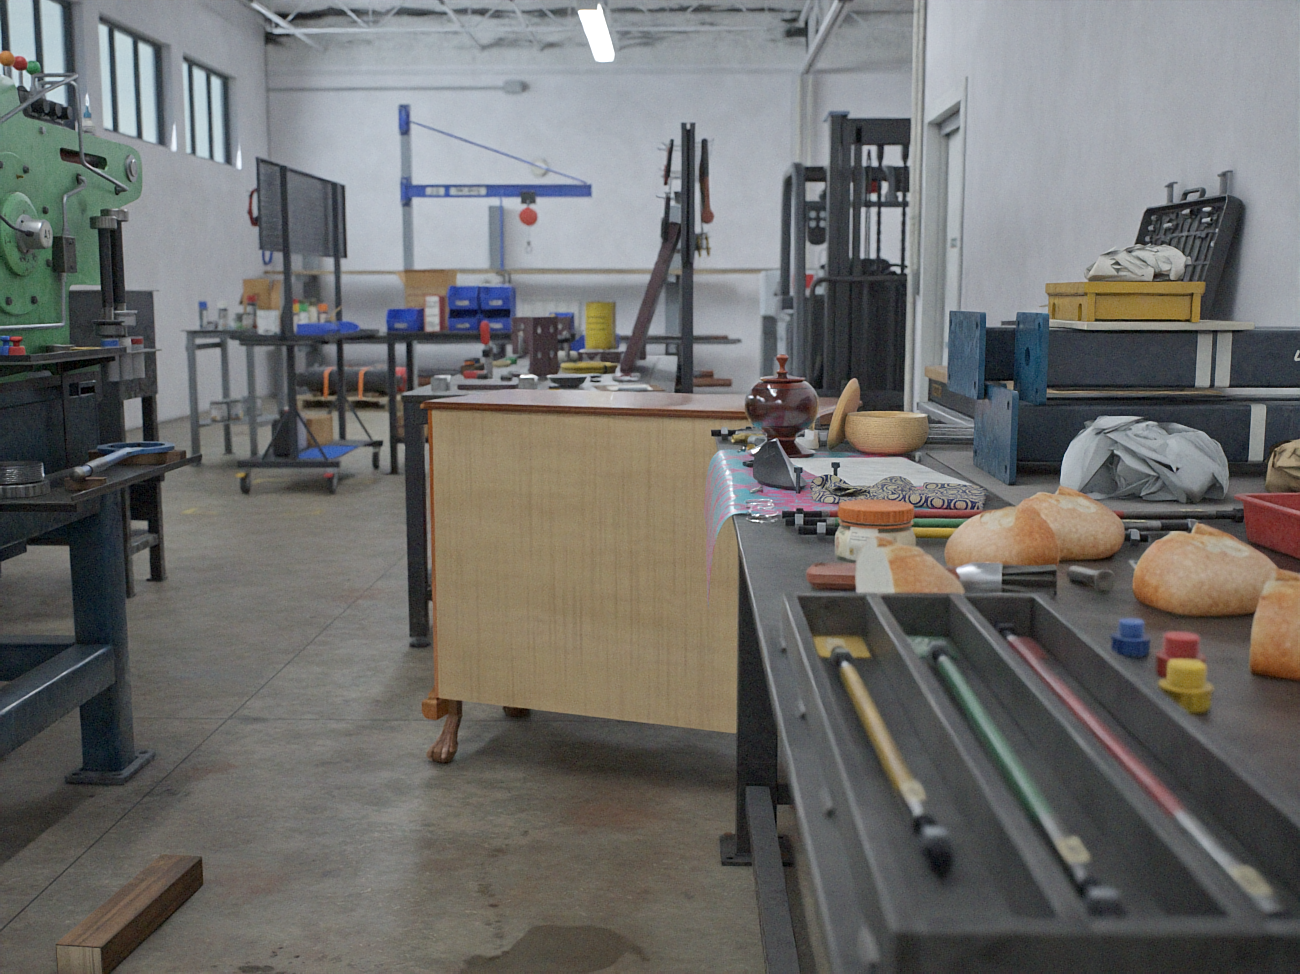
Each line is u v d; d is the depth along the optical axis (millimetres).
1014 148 5276
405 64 16337
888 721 929
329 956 2493
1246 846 716
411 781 3396
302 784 3374
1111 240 4074
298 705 4026
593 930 2596
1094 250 4244
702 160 5380
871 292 8899
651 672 3264
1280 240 2914
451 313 9199
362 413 14038
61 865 2888
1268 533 1547
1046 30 4808
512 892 2764
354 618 5114
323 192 9153
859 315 8813
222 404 9705
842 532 1459
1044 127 4835
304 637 4829
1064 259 4579
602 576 3277
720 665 3198
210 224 14496
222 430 12267
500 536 3363
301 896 2743
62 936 2566
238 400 9893
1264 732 904
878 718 887
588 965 2460
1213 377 2120
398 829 3090
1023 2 5135
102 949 2397
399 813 3186
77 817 3155
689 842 3018
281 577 5858
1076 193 4439
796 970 2102
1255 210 3042
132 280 12443
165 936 2568
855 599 1156
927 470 2247
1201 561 1239
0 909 2678
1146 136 3764
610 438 3222
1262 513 1555
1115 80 4036
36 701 2968
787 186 10480
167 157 13272
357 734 3760
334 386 14308
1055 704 844
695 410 3132
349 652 4626
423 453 4621
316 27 16296
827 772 790
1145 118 3772
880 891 581
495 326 9084
